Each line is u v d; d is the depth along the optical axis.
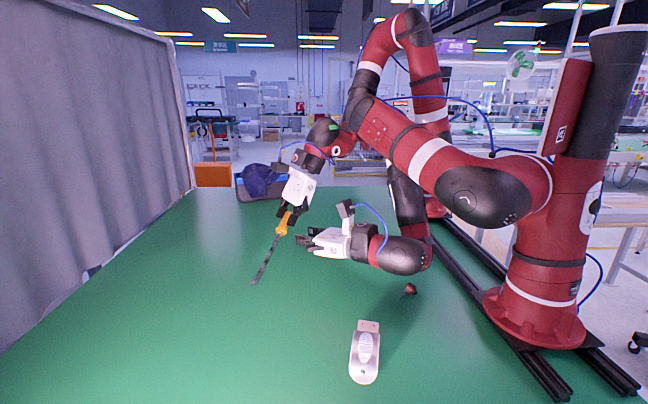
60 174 0.834
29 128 0.729
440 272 0.950
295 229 1.232
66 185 0.852
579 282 0.615
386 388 0.575
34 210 0.750
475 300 0.806
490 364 0.629
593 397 0.563
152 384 0.576
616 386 0.572
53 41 0.797
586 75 0.513
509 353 0.656
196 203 1.501
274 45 11.554
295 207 0.932
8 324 0.661
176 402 0.544
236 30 11.290
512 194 0.512
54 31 0.806
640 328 1.954
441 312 0.776
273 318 0.748
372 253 0.717
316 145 0.902
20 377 0.587
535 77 12.289
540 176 0.564
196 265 0.970
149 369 0.607
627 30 0.470
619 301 2.208
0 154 0.666
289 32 11.425
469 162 0.554
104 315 0.750
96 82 0.974
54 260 0.804
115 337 0.684
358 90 1.014
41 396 0.551
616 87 0.498
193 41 11.332
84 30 0.926
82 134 0.897
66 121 0.838
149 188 1.318
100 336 0.686
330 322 0.737
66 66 0.852
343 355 0.645
